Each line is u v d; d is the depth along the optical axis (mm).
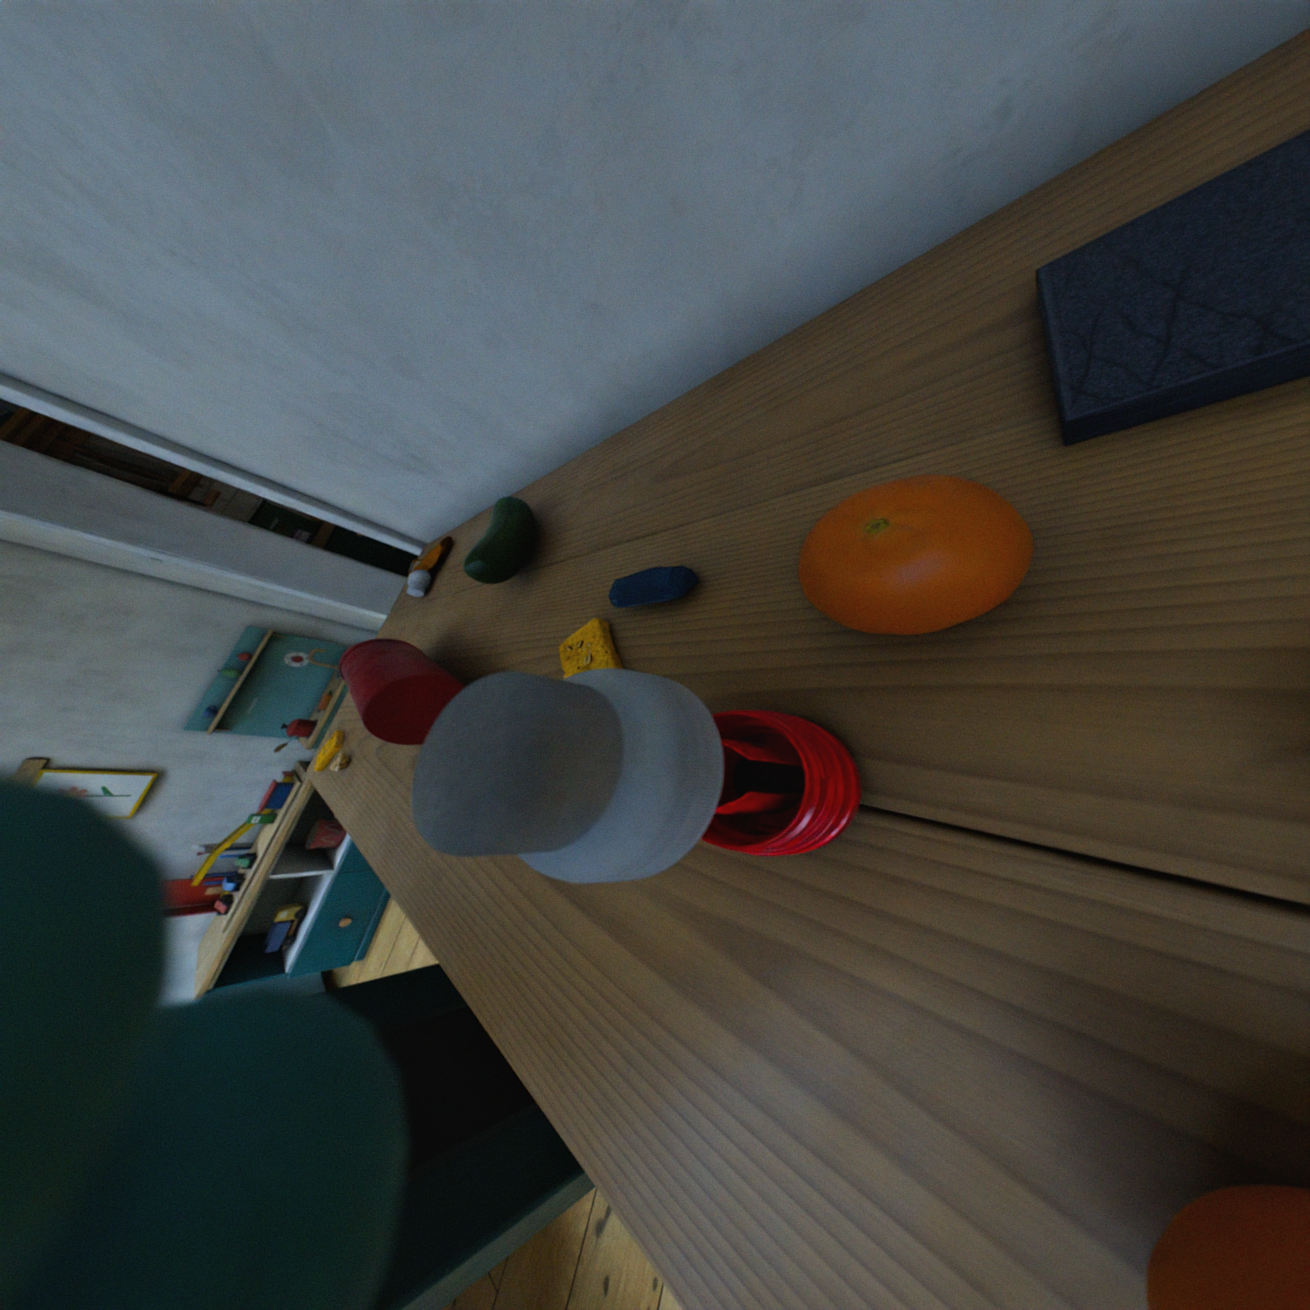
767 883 147
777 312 285
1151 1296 62
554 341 335
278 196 265
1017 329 172
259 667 1920
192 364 431
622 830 72
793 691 171
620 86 196
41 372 487
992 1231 89
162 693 1745
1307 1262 54
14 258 342
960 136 194
